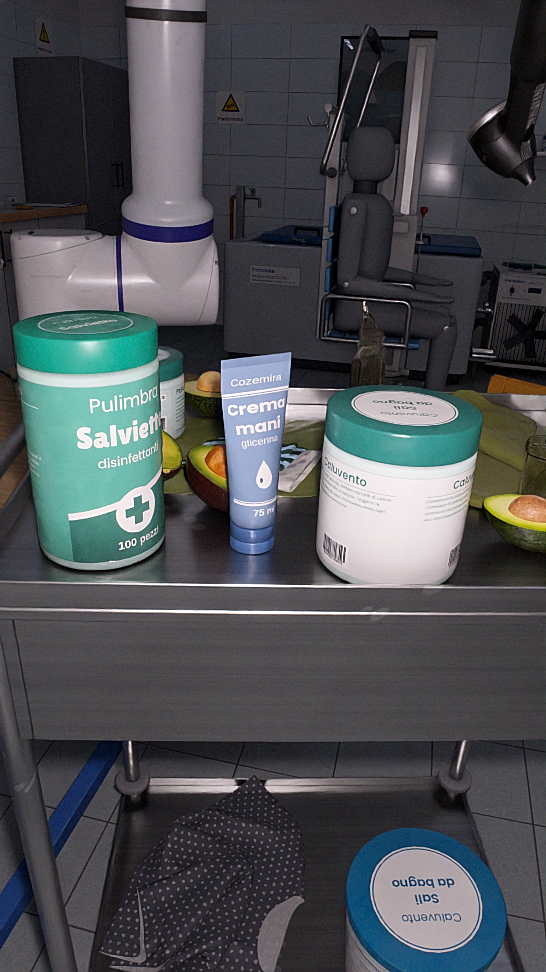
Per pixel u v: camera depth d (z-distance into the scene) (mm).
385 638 482
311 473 670
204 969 877
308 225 4682
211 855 1039
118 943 916
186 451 709
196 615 462
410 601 463
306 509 602
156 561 515
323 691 502
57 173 4059
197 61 972
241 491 506
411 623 472
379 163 2569
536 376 4173
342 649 485
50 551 500
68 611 458
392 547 468
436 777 1184
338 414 462
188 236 1096
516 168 539
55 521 483
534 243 4399
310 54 4225
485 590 461
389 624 472
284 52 4253
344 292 2639
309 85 4304
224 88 4425
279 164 4554
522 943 1066
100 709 503
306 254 3789
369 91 2783
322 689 501
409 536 463
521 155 531
